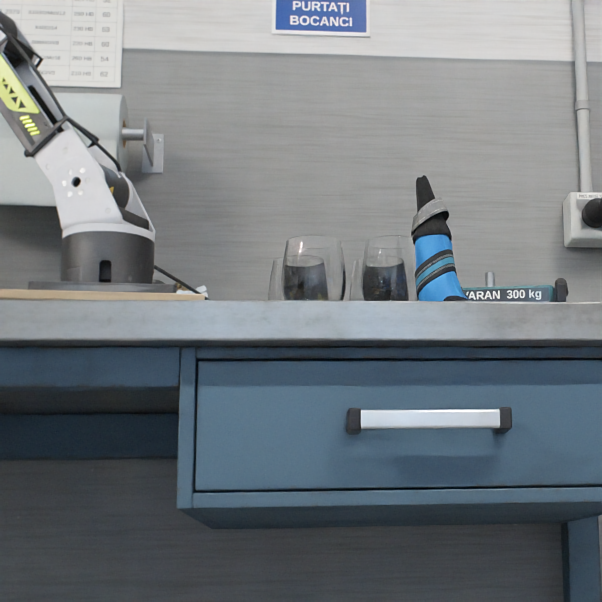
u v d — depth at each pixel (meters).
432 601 1.776
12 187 1.693
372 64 1.939
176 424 1.721
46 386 1.213
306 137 1.900
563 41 1.987
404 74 1.942
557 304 1.263
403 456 1.241
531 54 1.976
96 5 1.901
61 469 1.751
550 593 1.799
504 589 1.792
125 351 1.229
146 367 1.228
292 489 1.223
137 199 1.376
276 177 1.881
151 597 1.730
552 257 1.908
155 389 1.242
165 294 1.243
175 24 1.913
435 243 1.454
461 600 1.781
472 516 1.496
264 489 1.219
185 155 1.871
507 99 1.954
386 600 1.768
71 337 1.196
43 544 1.727
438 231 1.457
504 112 1.949
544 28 1.988
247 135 1.889
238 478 1.216
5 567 1.714
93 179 1.321
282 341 1.226
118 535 1.742
